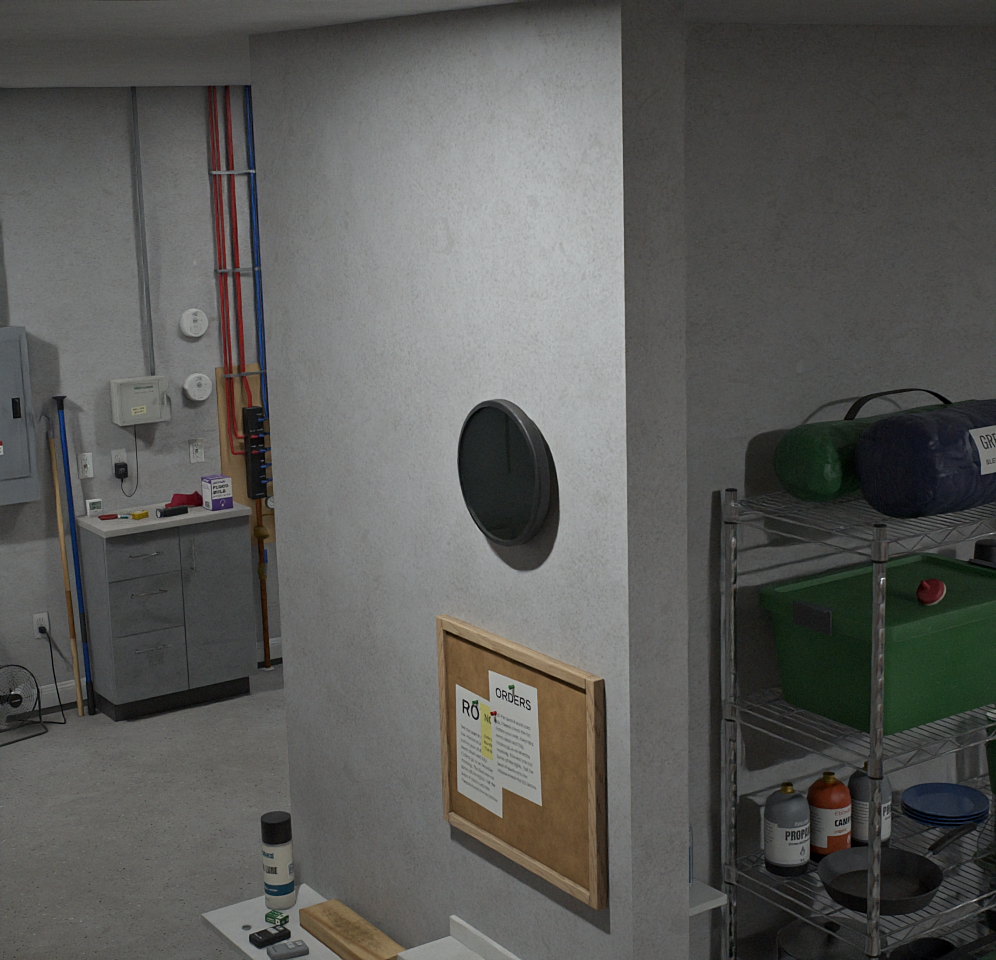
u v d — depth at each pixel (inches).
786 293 146.17
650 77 101.16
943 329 157.86
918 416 134.87
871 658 131.96
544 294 109.26
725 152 140.03
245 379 319.43
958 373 159.91
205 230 312.27
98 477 307.84
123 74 231.38
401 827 134.81
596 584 108.82
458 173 115.60
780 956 150.61
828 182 146.98
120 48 155.73
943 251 156.30
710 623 146.97
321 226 132.45
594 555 108.58
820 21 139.43
